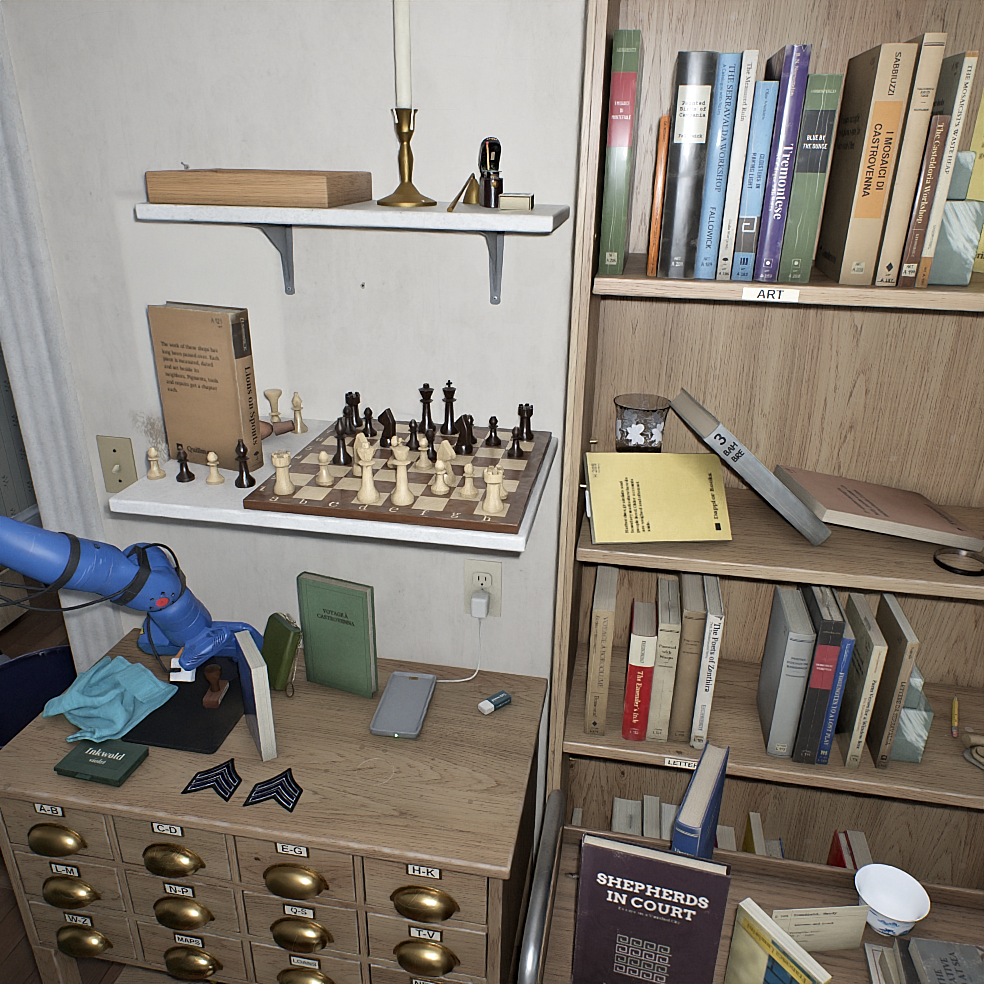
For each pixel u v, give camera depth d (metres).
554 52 1.104
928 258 0.877
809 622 1.110
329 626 1.385
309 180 1.023
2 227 1.337
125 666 1.464
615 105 0.876
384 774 1.242
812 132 0.851
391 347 1.312
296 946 1.205
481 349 1.286
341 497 1.042
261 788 1.209
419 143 1.182
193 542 1.535
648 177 1.114
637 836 1.163
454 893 1.138
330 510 1.014
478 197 1.153
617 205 0.915
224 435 1.140
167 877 1.241
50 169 1.299
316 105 1.187
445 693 1.429
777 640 1.155
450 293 1.260
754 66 0.833
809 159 0.861
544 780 1.605
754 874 1.141
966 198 0.923
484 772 1.249
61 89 1.246
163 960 1.322
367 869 1.152
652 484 1.066
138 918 1.291
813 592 1.124
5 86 1.240
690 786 0.980
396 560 1.468
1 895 2.026
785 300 0.895
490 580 1.441
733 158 0.869
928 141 0.831
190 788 1.207
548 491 1.360
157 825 1.193
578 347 0.950
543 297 1.236
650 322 1.189
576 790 1.558
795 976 0.834
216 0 1.156
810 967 0.820
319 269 1.283
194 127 1.232
